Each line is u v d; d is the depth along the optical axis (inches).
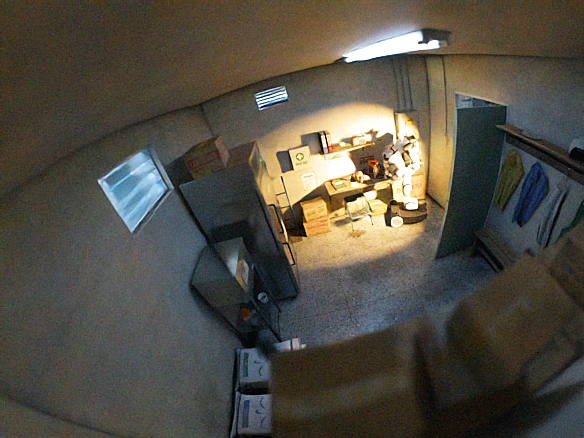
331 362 16.22
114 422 20.21
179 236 65.31
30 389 10.19
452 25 16.92
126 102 22.48
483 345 10.28
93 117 18.79
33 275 17.76
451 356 13.70
